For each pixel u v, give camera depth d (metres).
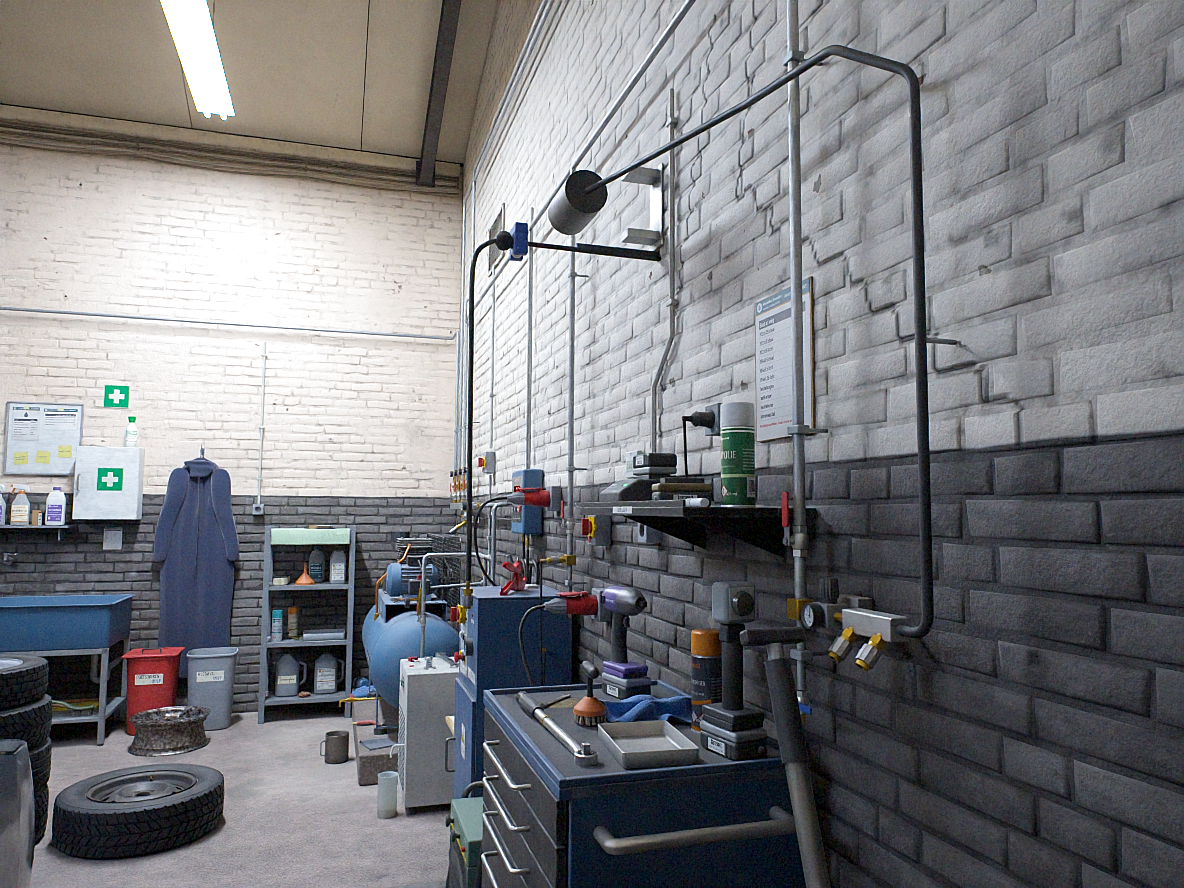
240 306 5.668
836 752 1.462
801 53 1.535
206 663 5.036
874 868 1.348
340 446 5.798
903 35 1.344
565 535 3.201
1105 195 0.976
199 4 3.899
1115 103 0.968
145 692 4.934
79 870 3.086
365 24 5.057
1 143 5.295
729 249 1.917
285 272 5.776
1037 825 1.050
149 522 5.403
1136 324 0.936
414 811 3.675
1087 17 1.008
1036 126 1.078
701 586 2.009
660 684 2.094
